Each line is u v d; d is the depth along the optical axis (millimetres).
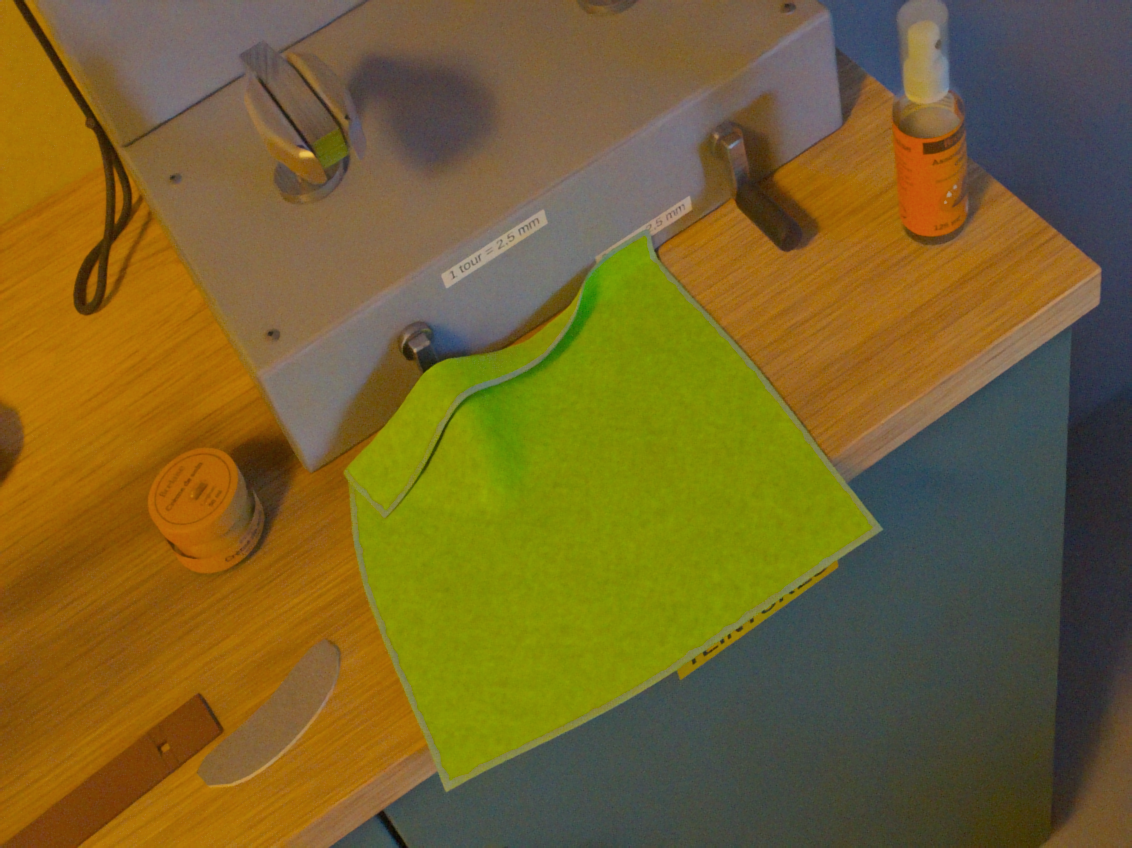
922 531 1020
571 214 933
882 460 943
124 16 965
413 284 900
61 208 1147
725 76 935
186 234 961
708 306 956
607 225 954
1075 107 1494
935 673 1157
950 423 959
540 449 920
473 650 853
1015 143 1480
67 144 1145
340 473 946
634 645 832
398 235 919
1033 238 930
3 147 1120
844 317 928
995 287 916
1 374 1061
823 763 1147
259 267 930
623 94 945
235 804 833
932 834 1345
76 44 959
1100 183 1592
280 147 821
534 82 969
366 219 932
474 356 925
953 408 951
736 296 956
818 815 1197
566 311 961
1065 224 1604
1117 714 1663
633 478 894
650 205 964
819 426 888
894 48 1317
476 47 1000
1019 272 918
